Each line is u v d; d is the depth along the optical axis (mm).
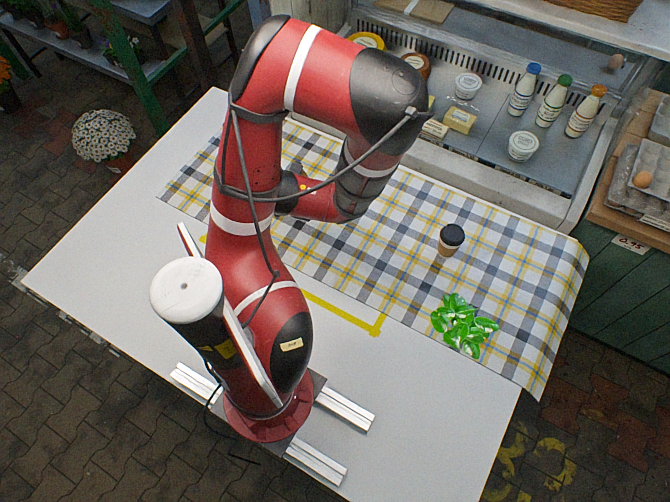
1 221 2430
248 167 631
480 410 1048
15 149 2680
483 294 1187
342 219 906
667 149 1317
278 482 1782
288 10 1501
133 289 1225
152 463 1827
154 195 1376
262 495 1762
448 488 972
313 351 1127
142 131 2719
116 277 1244
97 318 1187
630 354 1879
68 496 1776
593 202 1358
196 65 1887
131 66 2087
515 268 1221
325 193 905
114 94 2883
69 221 2418
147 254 1276
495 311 1163
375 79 504
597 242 1474
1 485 1801
